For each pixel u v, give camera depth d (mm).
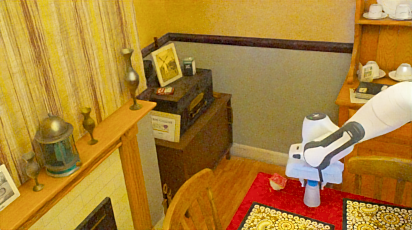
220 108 2816
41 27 1540
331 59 2512
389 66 2320
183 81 2676
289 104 2797
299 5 2472
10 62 1442
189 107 2592
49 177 1577
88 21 1757
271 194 1695
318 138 1381
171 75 2685
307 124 1440
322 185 1556
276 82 2777
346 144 1241
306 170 1547
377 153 2147
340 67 2504
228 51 2869
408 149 2047
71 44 1688
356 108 2096
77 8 1689
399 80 2174
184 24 2965
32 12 1495
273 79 2779
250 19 2678
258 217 1584
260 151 3080
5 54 1419
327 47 2475
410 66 2179
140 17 2741
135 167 2150
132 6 2012
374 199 1592
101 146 1729
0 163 1463
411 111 1095
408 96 1087
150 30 2866
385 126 1165
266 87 2834
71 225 1823
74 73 1726
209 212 2705
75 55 1716
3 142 1462
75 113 1764
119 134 1802
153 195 2446
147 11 2802
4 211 1430
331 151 1291
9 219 1389
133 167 2129
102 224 1949
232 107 3059
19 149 1529
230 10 2726
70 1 1650
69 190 1727
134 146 2116
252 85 2886
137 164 2165
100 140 1774
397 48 2258
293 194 1678
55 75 1634
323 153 1315
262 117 2958
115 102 1999
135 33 2065
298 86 2705
